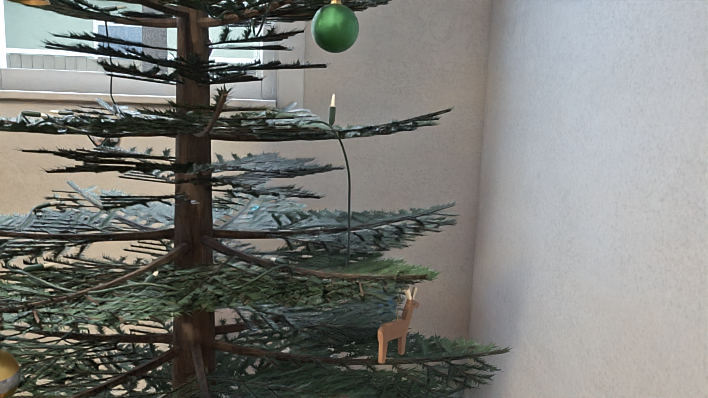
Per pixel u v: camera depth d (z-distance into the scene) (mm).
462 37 1673
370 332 1071
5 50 1683
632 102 934
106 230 1043
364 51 1659
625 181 948
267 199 1379
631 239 927
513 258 1445
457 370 932
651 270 872
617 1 987
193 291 716
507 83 1520
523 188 1391
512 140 1473
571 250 1133
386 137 1701
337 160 1700
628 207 938
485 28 1675
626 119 950
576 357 1102
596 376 1026
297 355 1002
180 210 965
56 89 1678
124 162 993
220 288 729
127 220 1137
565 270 1157
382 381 919
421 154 1716
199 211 966
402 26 1656
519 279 1402
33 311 614
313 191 1709
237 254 909
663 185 848
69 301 688
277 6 801
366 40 1654
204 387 868
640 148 908
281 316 946
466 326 1810
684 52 808
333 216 1159
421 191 1733
